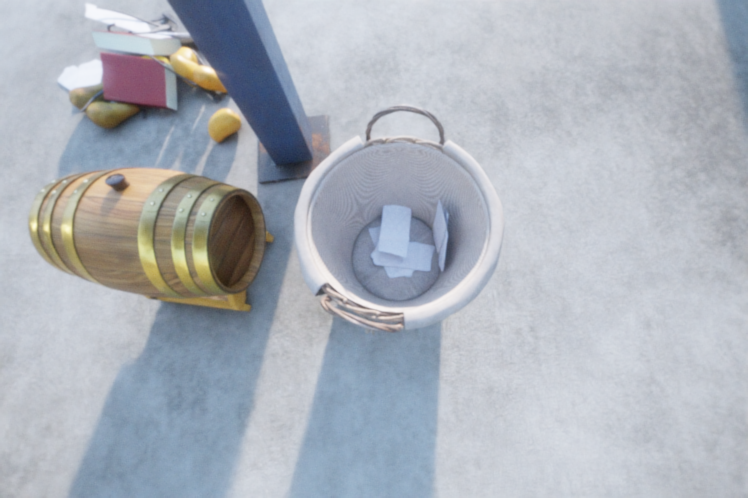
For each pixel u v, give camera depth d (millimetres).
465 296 521
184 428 716
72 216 515
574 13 1059
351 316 456
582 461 672
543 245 819
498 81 984
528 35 1037
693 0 1059
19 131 982
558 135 918
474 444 688
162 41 974
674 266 792
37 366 768
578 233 826
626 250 808
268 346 765
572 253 810
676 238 813
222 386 740
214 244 578
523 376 726
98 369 761
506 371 730
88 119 989
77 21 1119
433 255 799
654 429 686
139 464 697
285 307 792
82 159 945
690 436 680
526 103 956
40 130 981
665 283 779
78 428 724
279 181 898
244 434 708
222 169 919
